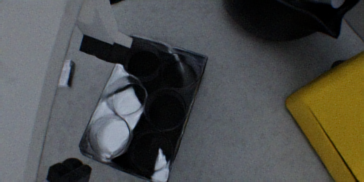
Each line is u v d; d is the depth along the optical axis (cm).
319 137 15.6
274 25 15.6
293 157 17.5
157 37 20.9
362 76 11.5
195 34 21.2
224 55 20.6
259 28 17.0
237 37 21.3
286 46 21.3
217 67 20.1
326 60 21.0
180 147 17.5
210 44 20.9
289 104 17.5
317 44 21.6
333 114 13.8
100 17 6.4
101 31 7.3
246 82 19.7
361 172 13.3
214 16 22.1
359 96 12.0
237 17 17.9
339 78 12.8
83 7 5.5
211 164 17.2
